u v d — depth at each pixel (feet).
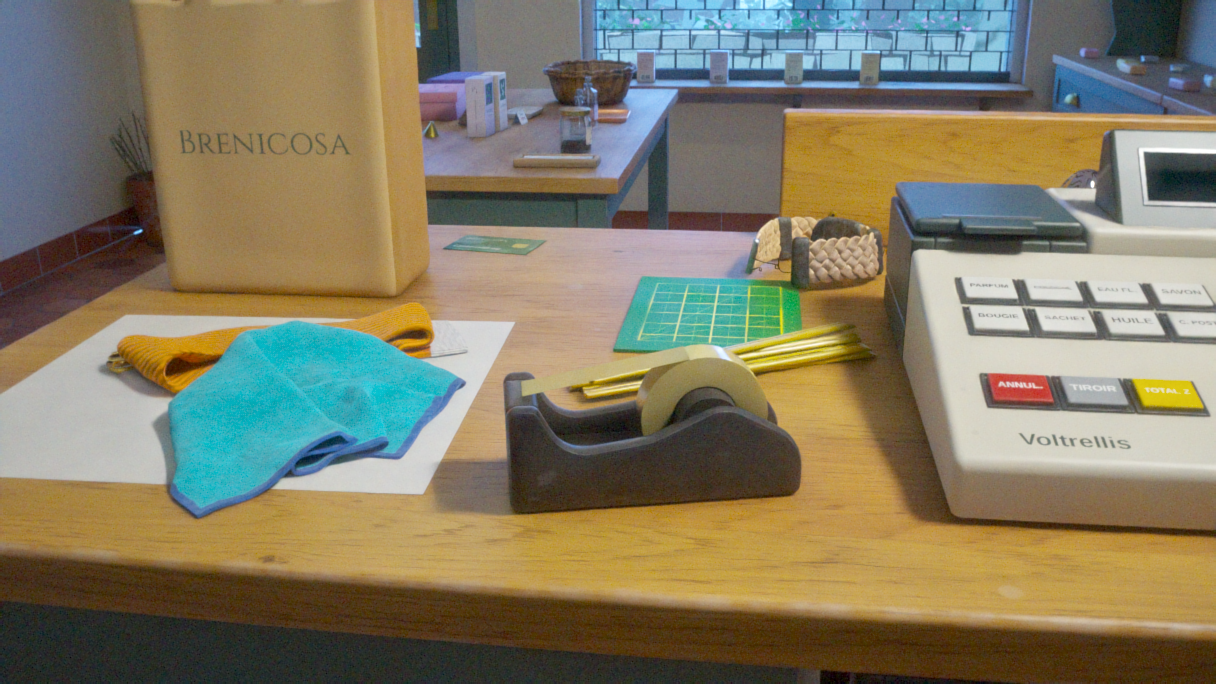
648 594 1.551
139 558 1.659
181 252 2.927
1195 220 2.205
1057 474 1.667
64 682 1.813
